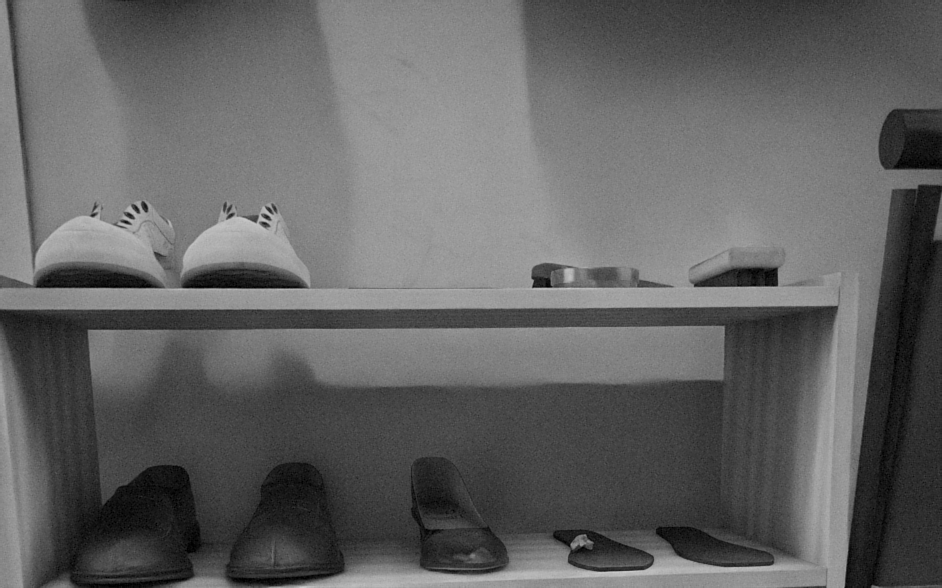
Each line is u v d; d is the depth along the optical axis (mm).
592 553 1027
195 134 1120
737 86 1178
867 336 1245
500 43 1141
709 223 1200
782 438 1041
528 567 977
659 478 1245
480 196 1165
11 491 857
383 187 1152
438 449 1208
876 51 1190
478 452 1214
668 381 1226
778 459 1053
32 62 1091
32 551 899
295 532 937
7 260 1107
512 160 1163
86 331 1108
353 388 1185
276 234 943
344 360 1178
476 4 1131
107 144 1112
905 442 1137
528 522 1235
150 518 964
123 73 1102
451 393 1199
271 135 1129
